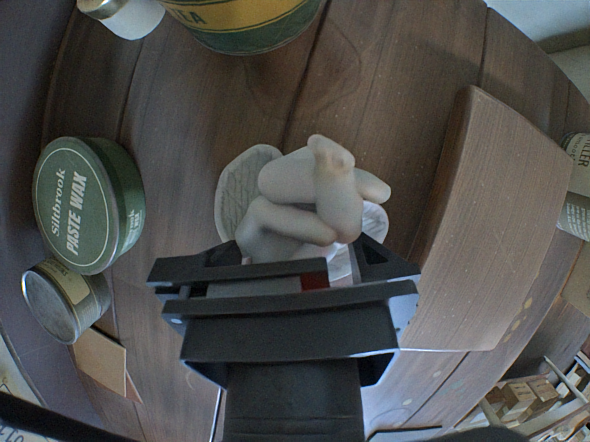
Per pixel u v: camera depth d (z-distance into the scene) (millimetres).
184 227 182
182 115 158
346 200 111
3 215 129
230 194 169
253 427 62
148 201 177
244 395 73
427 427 275
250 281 102
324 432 60
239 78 151
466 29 130
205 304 93
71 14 122
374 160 166
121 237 147
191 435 286
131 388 249
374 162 166
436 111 153
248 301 92
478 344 173
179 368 231
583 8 136
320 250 142
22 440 112
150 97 153
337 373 78
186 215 180
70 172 128
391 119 157
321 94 153
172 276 107
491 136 123
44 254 195
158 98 154
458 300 157
